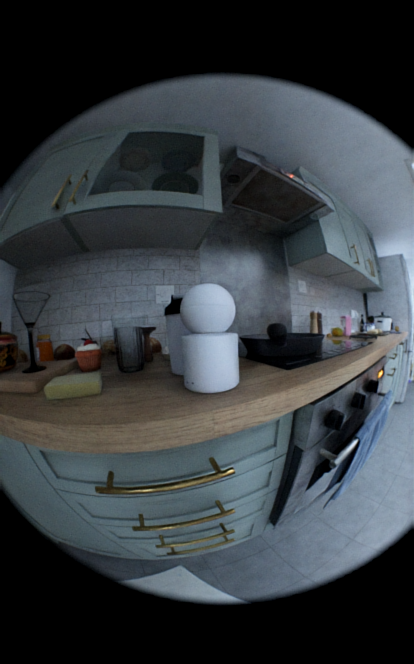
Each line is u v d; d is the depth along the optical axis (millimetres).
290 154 600
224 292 221
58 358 418
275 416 206
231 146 592
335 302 1266
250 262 886
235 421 180
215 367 212
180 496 195
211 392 213
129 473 170
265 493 279
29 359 408
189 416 158
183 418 156
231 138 510
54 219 238
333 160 515
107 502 138
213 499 230
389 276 1209
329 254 738
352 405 310
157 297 694
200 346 210
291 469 287
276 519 297
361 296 1570
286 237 967
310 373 270
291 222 782
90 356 310
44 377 177
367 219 1111
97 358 331
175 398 201
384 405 352
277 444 269
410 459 388
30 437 74
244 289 877
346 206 921
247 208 689
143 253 657
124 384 247
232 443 237
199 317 209
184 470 206
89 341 329
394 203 606
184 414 160
